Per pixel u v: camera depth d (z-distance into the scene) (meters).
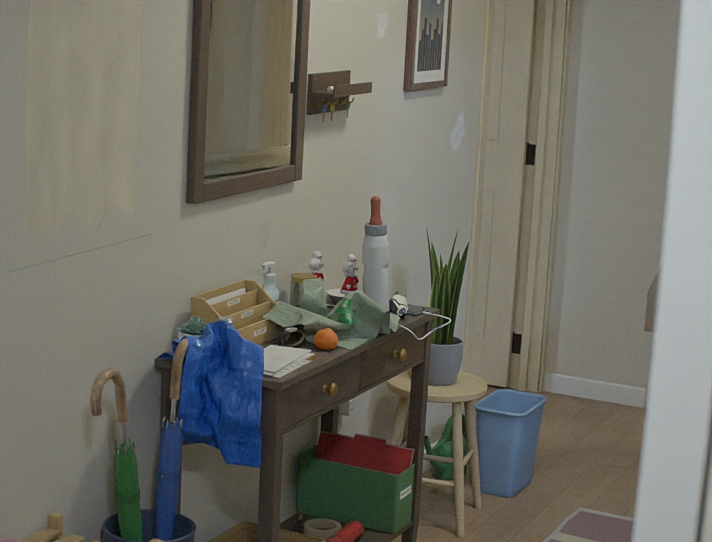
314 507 4.388
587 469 5.452
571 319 6.354
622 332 6.261
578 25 6.132
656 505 1.450
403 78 4.747
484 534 4.777
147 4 3.423
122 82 3.379
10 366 3.153
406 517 4.348
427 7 4.787
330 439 4.458
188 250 3.737
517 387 6.461
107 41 3.303
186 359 3.495
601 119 6.155
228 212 3.887
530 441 5.175
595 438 5.824
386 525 4.290
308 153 4.240
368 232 4.131
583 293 6.311
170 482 3.498
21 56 3.042
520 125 6.221
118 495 3.355
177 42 3.559
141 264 3.555
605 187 6.194
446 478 5.271
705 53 1.359
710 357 1.403
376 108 4.599
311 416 3.703
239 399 3.525
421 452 4.378
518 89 6.198
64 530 3.409
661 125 6.045
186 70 3.613
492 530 4.815
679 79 1.374
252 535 4.056
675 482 1.438
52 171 3.192
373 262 4.135
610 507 5.065
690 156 1.382
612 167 6.167
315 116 4.247
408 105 4.810
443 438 5.282
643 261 6.172
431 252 4.785
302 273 4.213
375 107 4.591
